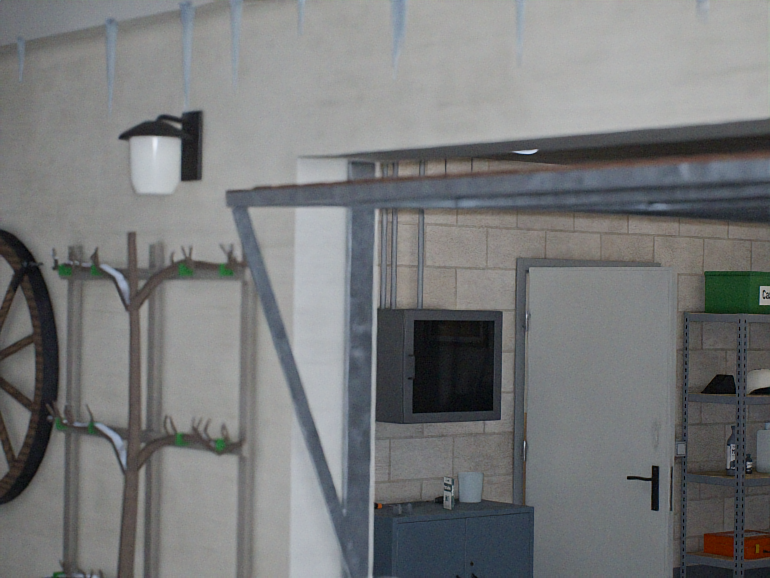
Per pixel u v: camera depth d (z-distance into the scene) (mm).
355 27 4198
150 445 4700
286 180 4400
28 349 5394
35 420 5252
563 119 3667
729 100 3334
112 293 5025
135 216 4937
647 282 8369
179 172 4643
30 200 5398
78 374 5150
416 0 4030
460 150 4099
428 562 8046
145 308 4890
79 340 5151
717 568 9927
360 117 4179
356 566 4438
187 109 4744
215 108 4643
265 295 4263
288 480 4375
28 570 5373
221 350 4606
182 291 4750
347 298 4452
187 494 4717
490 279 8873
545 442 8873
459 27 3917
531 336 8960
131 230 4952
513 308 8970
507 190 3438
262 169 4478
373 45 4146
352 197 3807
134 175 4605
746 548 9543
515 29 3780
